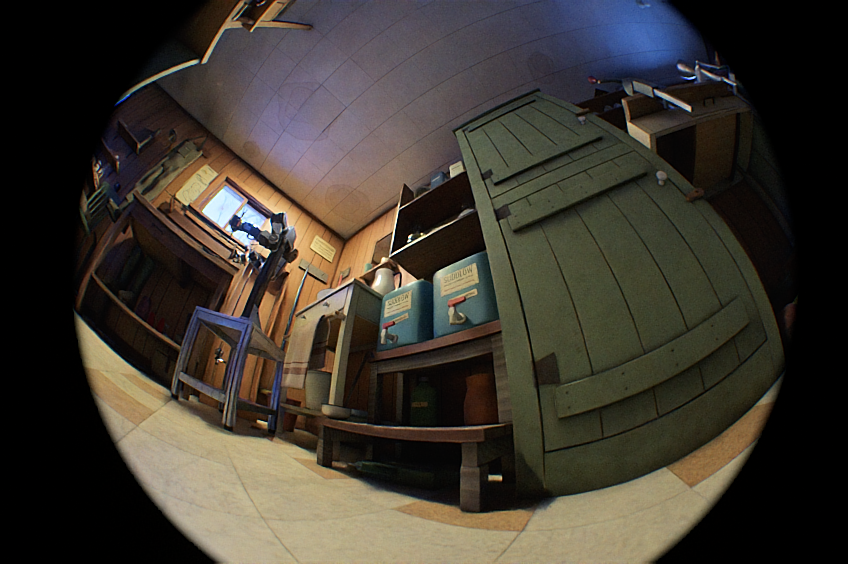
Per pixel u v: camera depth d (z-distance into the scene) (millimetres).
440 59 1128
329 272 2263
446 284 833
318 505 192
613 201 435
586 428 265
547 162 647
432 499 299
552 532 110
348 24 798
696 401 143
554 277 458
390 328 892
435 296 844
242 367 612
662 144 446
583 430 266
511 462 393
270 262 1118
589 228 452
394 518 200
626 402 244
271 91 1110
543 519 151
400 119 1543
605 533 62
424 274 1372
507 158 792
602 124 565
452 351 675
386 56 1085
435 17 823
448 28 904
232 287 1302
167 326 674
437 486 370
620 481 163
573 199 504
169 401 301
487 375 668
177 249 670
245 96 1049
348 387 1300
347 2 620
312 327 908
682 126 281
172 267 735
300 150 1654
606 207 442
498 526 161
